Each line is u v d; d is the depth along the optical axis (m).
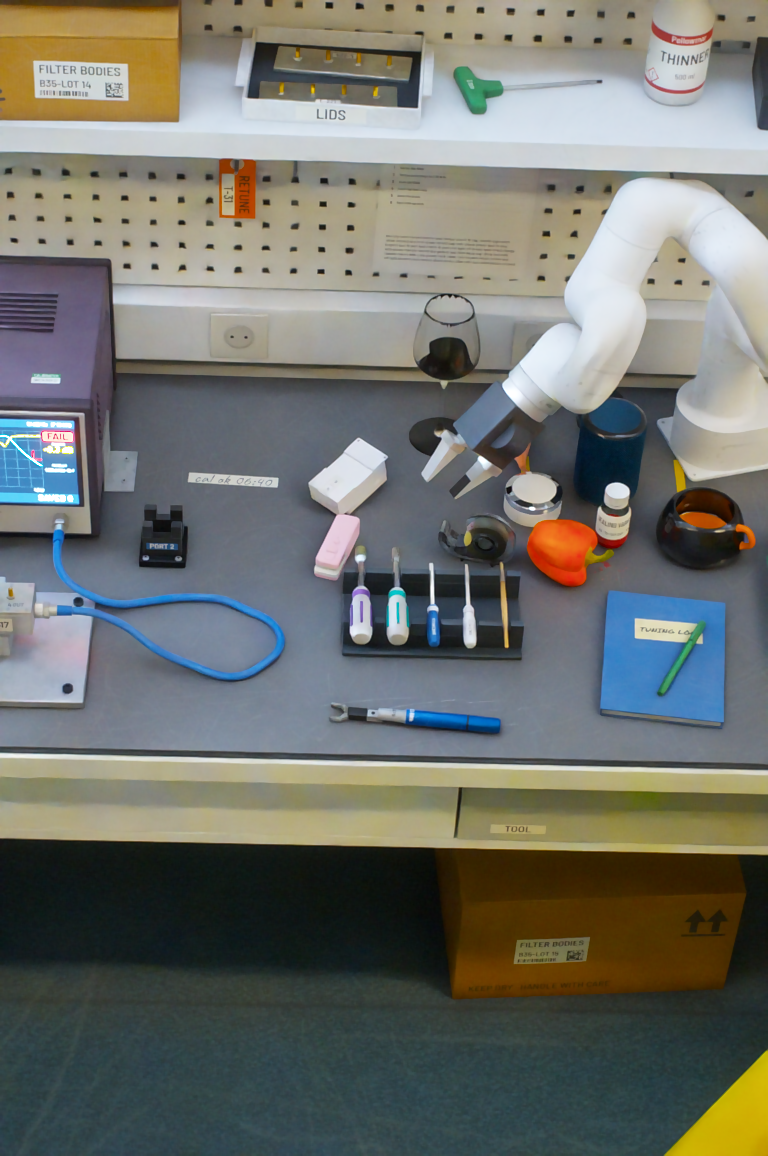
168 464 3.204
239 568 3.063
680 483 3.218
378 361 3.327
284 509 3.148
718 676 2.941
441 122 2.881
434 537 3.120
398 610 2.940
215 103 2.891
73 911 3.709
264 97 2.880
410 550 3.100
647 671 2.942
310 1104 3.471
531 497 3.132
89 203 3.183
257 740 2.849
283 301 3.271
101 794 2.939
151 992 3.604
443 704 2.904
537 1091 3.504
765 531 3.155
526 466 3.218
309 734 2.859
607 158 2.869
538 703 2.912
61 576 2.980
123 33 2.774
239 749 2.837
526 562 3.093
